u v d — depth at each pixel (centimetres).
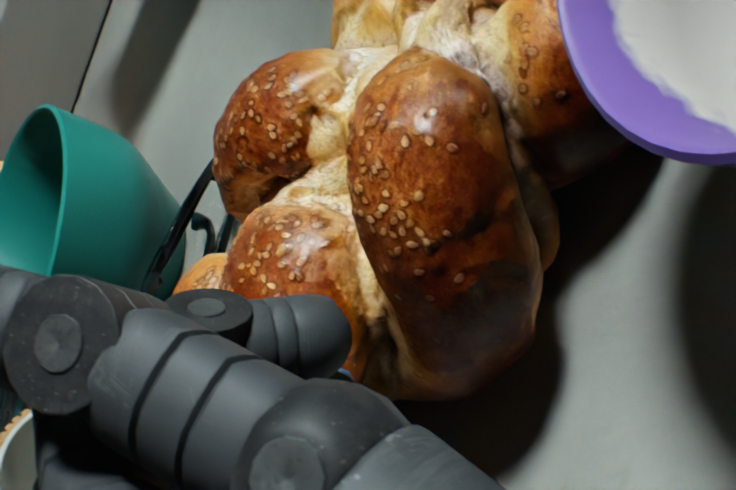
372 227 31.4
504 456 35.7
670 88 25.8
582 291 34.2
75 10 70.8
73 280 21.2
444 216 30.4
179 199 58.2
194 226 53.0
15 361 21.3
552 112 31.1
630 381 32.1
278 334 27.6
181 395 20.1
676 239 31.6
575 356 34.0
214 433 19.7
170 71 62.0
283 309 27.9
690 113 25.2
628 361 32.3
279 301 28.2
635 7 26.8
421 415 39.4
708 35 27.4
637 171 33.2
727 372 29.5
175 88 61.0
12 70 70.9
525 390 35.5
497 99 31.8
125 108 66.4
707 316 30.3
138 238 53.0
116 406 20.4
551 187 33.3
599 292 33.6
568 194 35.4
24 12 69.6
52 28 70.7
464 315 31.6
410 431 19.4
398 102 31.0
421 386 35.1
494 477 35.9
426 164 30.4
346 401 19.5
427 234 30.6
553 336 34.9
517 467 35.2
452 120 30.4
